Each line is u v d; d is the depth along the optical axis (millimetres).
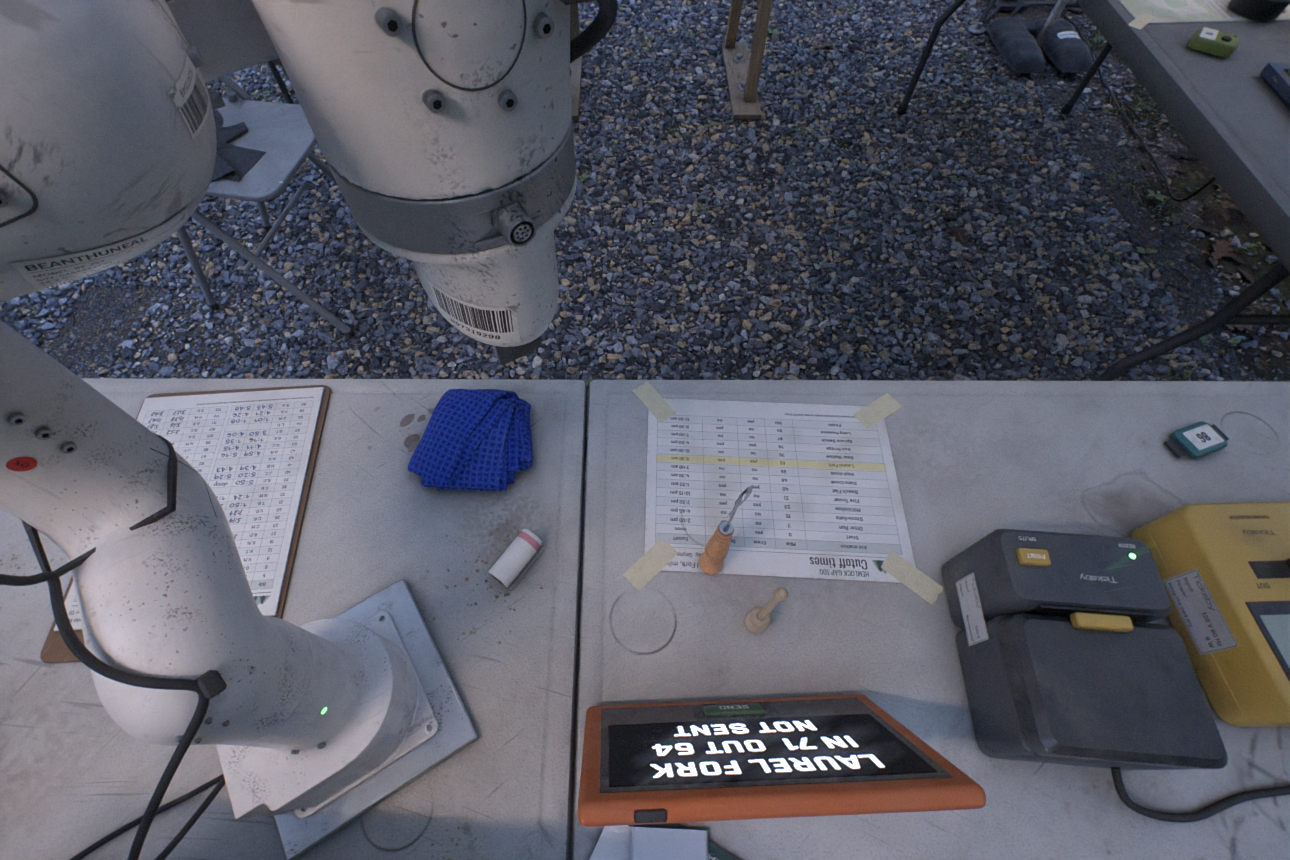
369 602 596
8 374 266
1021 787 517
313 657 408
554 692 561
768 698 540
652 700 557
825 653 576
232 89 1553
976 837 500
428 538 641
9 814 517
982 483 665
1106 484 662
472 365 1683
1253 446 684
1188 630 562
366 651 500
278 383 748
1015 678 483
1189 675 466
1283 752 528
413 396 735
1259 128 985
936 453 685
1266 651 501
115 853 502
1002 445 689
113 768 534
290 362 1691
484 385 742
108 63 108
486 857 497
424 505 661
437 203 168
